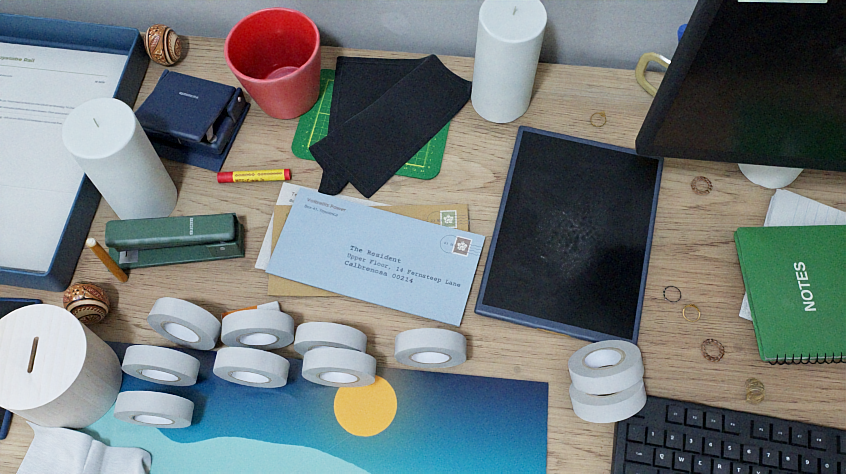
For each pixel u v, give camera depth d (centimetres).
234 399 81.3
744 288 87.1
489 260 87.5
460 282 86.3
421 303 85.4
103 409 79.6
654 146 77.2
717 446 77.4
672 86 68.7
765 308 83.3
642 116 96.9
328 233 89.0
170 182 89.4
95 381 75.8
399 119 95.7
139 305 86.1
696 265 88.3
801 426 78.6
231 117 93.7
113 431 79.9
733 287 87.1
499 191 92.3
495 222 90.0
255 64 96.0
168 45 96.0
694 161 94.1
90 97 96.8
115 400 81.3
